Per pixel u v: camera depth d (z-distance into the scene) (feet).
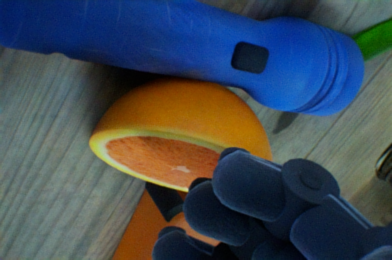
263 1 0.668
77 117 0.624
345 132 1.133
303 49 0.607
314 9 0.744
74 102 0.603
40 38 0.409
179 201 0.745
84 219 0.789
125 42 0.455
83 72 0.578
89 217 0.792
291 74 0.608
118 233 0.878
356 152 1.262
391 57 0.999
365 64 0.958
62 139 0.636
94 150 0.633
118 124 0.530
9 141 0.588
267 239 0.398
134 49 0.466
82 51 0.443
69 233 0.792
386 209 1.850
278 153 1.015
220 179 0.356
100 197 0.771
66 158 0.665
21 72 0.531
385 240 0.255
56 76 0.560
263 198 0.348
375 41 0.850
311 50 0.611
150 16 0.463
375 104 1.118
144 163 0.639
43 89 0.563
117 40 0.449
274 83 0.612
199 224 0.402
